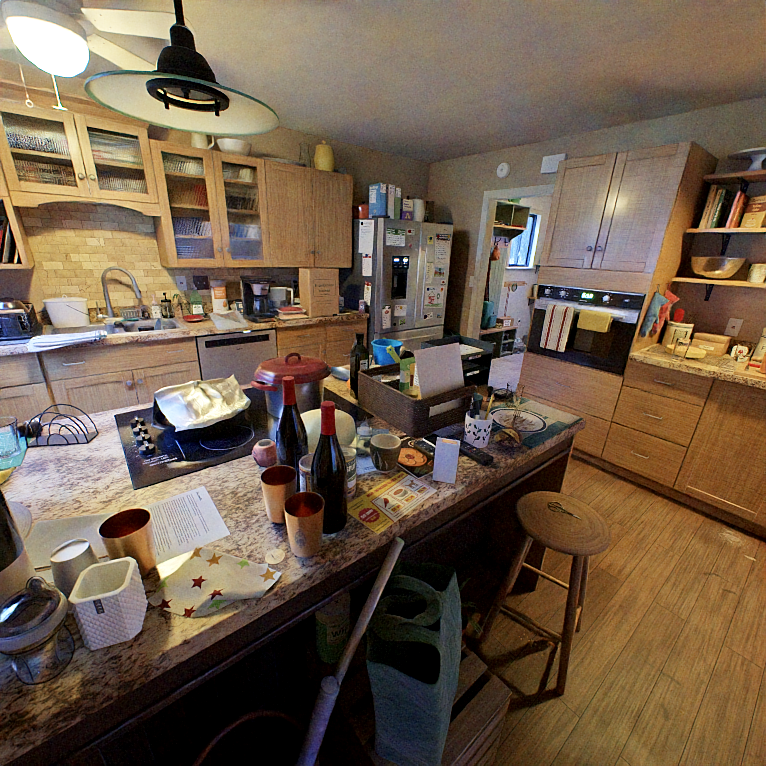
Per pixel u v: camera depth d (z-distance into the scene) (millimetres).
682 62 1839
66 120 2090
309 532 702
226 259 2833
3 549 512
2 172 1958
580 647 1510
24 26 1276
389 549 856
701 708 1321
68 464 1008
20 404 2138
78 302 2483
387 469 1015
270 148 3109
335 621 1013
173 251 2601
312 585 723
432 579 1035
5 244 2055
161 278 2894
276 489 773
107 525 660
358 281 3569
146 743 974
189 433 1119
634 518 2271
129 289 2787
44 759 524
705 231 2274
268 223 2955
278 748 971
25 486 914
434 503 914
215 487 939
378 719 827
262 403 1429
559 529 1275
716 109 2341
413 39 1733
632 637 1558
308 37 1752
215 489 931
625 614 1657
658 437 2422
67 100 2061
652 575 1867
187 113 884
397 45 1790
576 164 2473
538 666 1434
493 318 5283
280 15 1592
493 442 1217
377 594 842
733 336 2487
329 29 1680
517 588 1764
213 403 1196
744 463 2108
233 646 682
